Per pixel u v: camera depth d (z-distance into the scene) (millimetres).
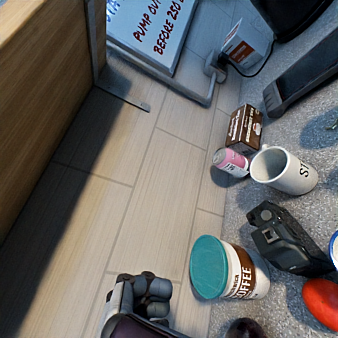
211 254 300
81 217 335
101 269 328
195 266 330
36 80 206
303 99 374
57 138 328
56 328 282
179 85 494
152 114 463
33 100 215
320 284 208
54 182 329
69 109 331
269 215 277
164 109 485
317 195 281
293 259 225
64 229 318
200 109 546
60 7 198
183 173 460
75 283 306
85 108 389
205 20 677
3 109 174
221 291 254
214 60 564
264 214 286
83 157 362
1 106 170
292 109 392
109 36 448
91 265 323
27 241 292
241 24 543
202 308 394
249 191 422
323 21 402
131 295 78
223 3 769
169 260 388
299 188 285
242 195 439
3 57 152
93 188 356
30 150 252
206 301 402
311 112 345
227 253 285
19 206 285
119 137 407
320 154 300
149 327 55
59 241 311
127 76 458
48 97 245
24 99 198
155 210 402
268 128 440
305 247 231
